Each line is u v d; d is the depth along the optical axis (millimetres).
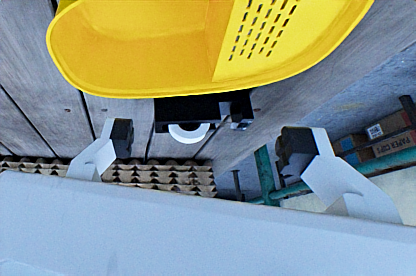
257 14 173
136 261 88
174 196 100
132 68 273
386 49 284
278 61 215
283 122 462
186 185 647
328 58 303
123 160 744
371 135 1700
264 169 580
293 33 186
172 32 274
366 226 80
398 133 1403
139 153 675
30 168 730
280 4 165
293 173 119
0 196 118
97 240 95
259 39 194
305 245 80
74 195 109
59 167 732
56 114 489
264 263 79
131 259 88
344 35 172
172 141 583
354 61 305
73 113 481
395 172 312
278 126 478
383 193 91
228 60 218
